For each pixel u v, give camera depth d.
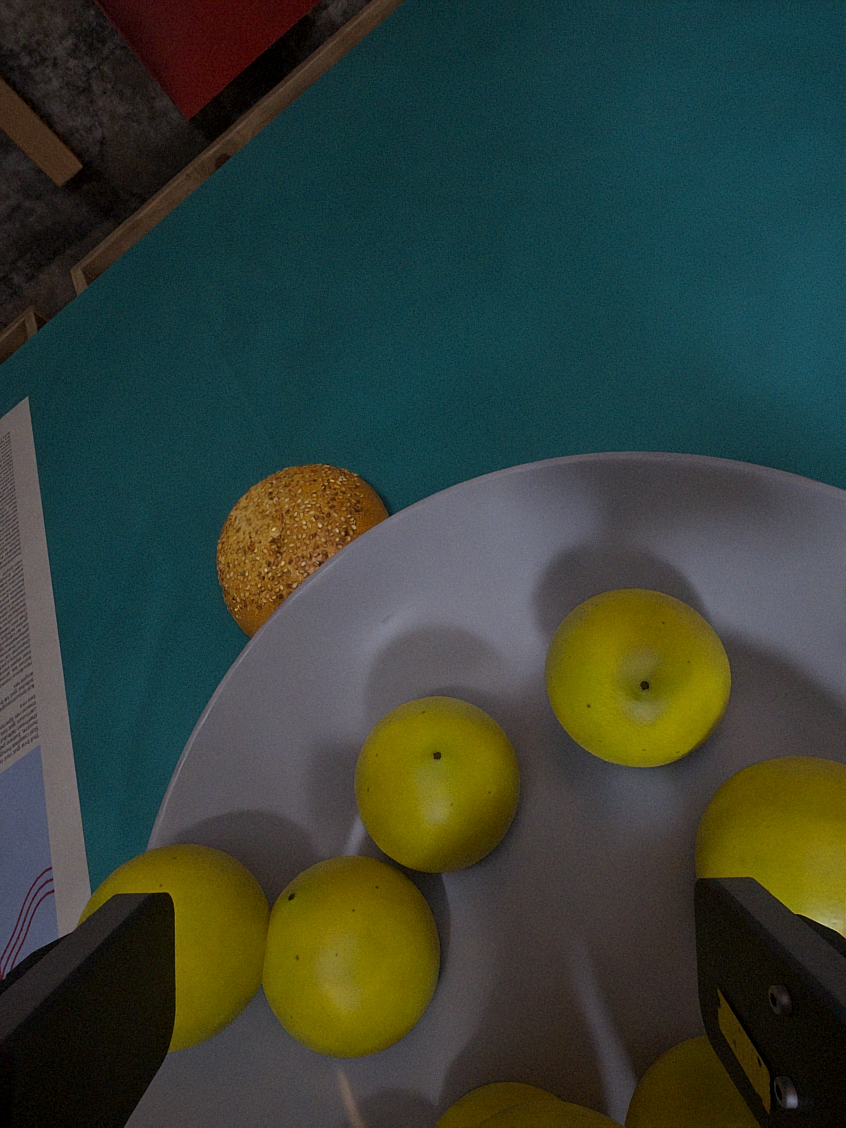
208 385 0.367
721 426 0.229
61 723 0.308
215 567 0.307
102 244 0.938
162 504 0.342
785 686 0.177
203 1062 0.179
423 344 0.308
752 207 0.260
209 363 0.375
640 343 0.257
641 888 0.176
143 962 0.089
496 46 0.380
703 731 0.158
